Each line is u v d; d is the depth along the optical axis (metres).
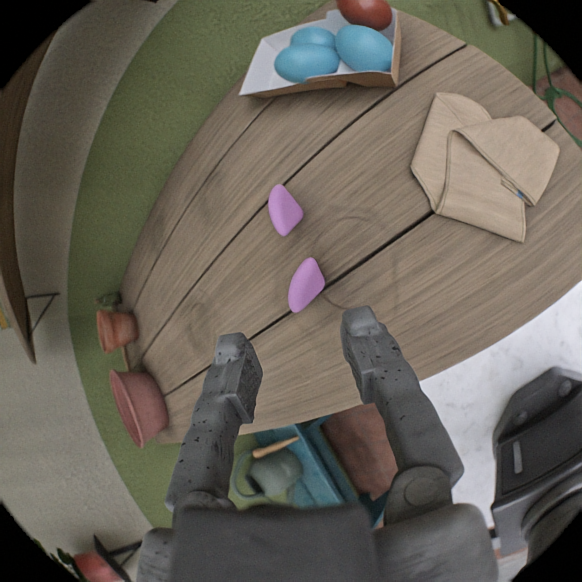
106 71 0.191
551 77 0.307
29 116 0.144
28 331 0.428
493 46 0.283
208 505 0.055
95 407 0.645
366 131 0.230
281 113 0.291
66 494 0.365
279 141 0.298
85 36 0.099
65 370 0.617
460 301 0.197
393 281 0.235
